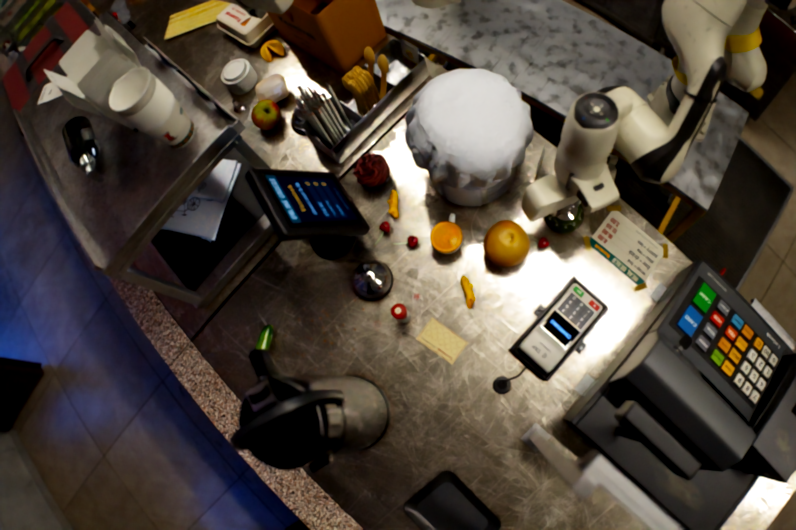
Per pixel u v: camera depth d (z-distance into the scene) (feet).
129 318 7.127
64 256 7.670
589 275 3.272
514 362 3.235
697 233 6.009
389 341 3.400
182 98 2.656
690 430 2.298
